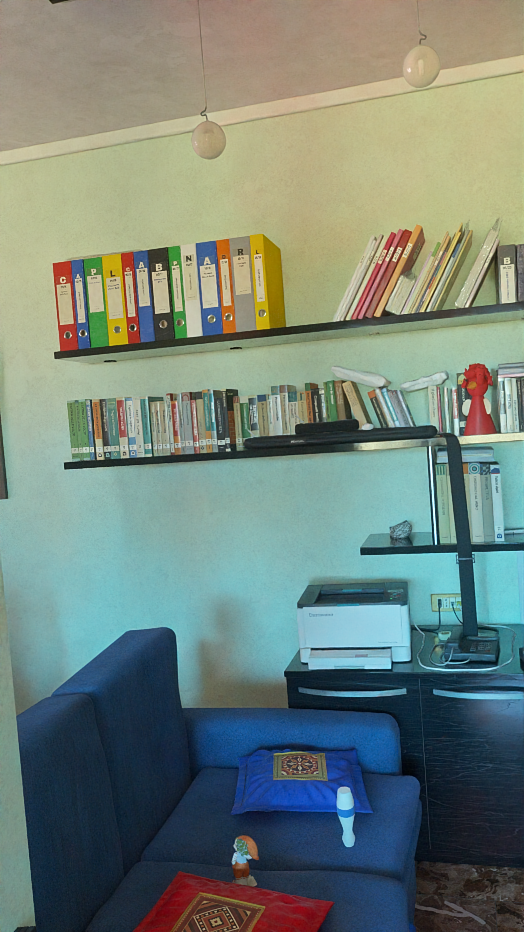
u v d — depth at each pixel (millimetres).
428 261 2705
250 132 3121
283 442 2863
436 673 2496
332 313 3089
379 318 2729
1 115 3016
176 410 3014
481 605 3021
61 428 3426
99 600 3438
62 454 3434
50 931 1672
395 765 2413
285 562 3210
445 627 3008
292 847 1998
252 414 3007
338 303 3080
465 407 2747
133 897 1842
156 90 2898
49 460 3452
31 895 1092
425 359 3010
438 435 2836
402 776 2350
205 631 3321
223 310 2899
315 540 3171
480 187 2915
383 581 3112
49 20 2359
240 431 3030
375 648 2755
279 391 2978
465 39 2680
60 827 1761
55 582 3487
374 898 1755
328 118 3040
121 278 2990
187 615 3337
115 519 3391
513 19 2566
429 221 2970
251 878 1840
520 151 2871
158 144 3222
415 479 3052
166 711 2382
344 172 3038
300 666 2663
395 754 2414
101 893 1901
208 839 2074
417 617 3087
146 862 1996
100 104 2984
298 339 3004
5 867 1038
